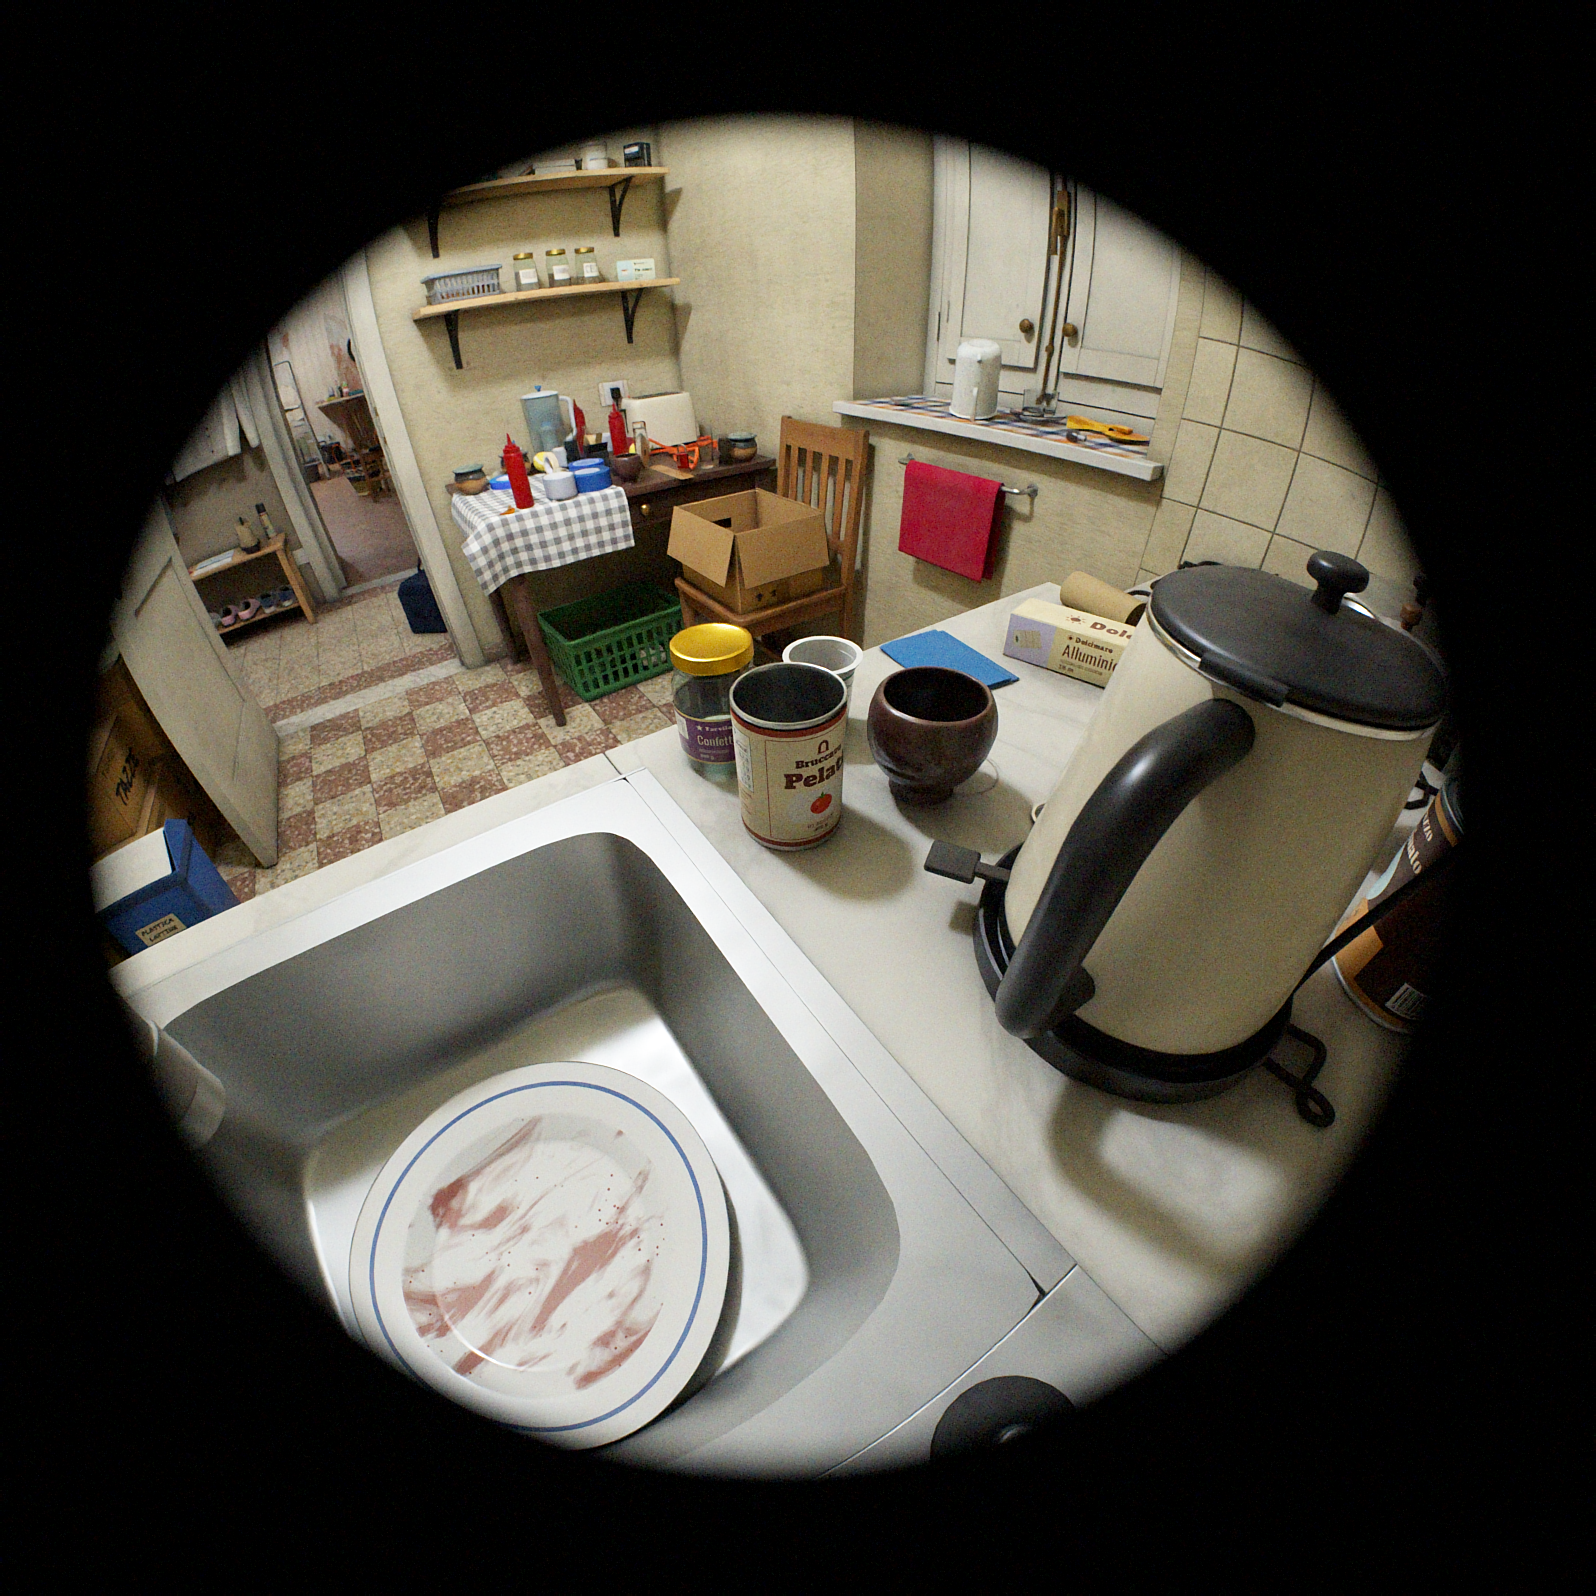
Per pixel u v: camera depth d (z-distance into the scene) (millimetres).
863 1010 328
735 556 1629
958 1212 247
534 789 483
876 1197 268
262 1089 377
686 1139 403
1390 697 159
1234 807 195
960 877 346
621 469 1764
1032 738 508
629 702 2250
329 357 7146
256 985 351
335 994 388
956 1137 272
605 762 506
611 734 2097
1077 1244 235
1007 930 326
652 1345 313
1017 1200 249
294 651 2793
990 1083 294
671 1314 326
